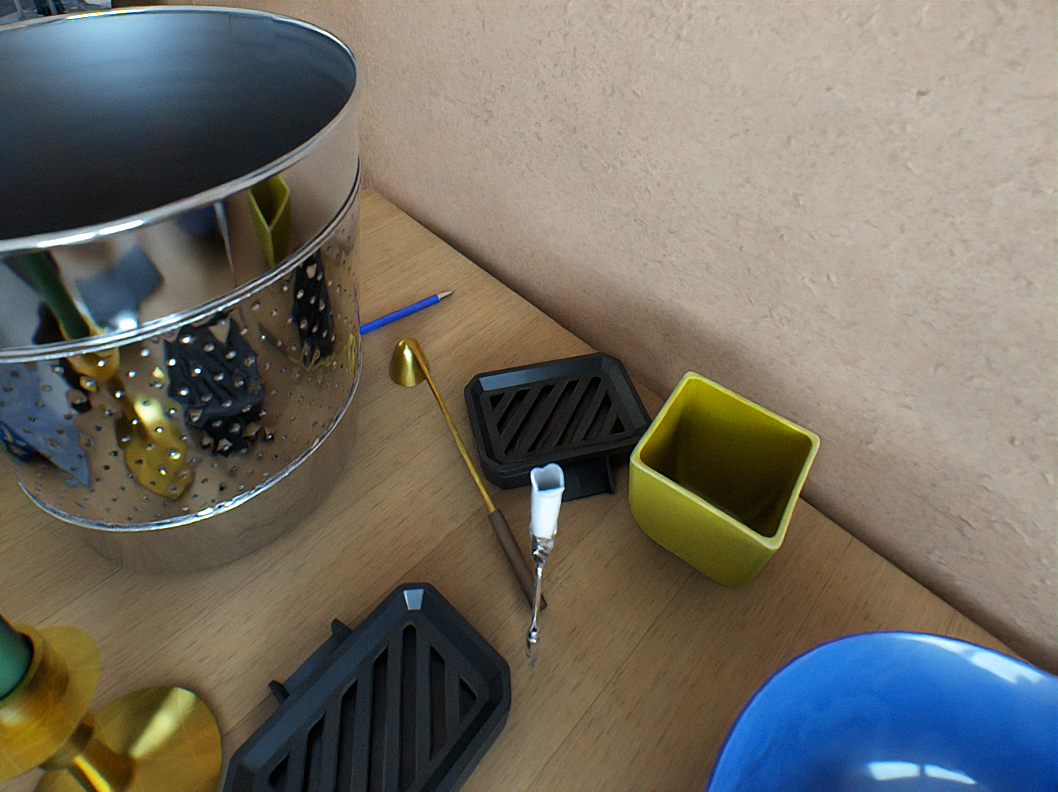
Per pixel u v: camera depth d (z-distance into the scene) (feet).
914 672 0.960
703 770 1.062
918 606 1.282
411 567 1.317
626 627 1.236
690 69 1.352
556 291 2.005
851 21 1.089
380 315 1.915
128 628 1.211
